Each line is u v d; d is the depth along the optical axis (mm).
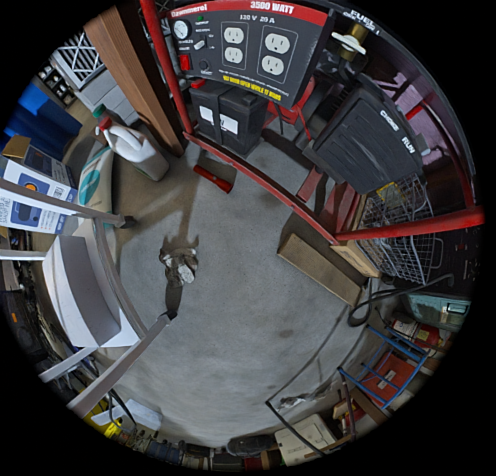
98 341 142
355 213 409
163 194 509
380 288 462
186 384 383
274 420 299
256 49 94
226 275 474
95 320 174
